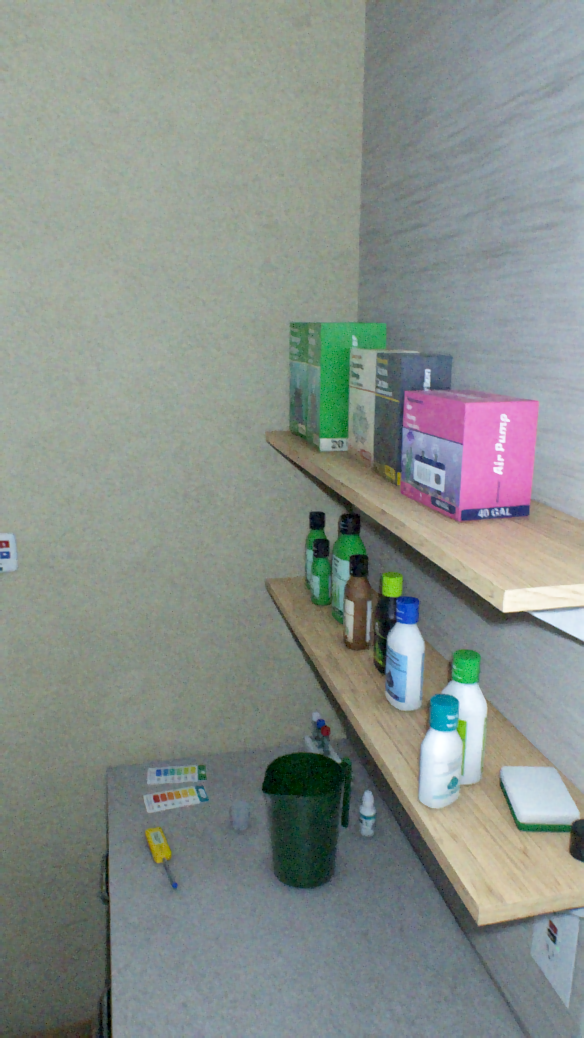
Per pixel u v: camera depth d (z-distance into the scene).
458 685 0.887
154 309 1.478
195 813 1.507
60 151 1.375
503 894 0.728
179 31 1.372
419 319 1.269
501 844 0.797
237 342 1.530
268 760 1.689
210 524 1.609
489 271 1.035
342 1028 1.051
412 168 1.264
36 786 1.664
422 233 1.240
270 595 1.680
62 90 1.353
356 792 1.576
